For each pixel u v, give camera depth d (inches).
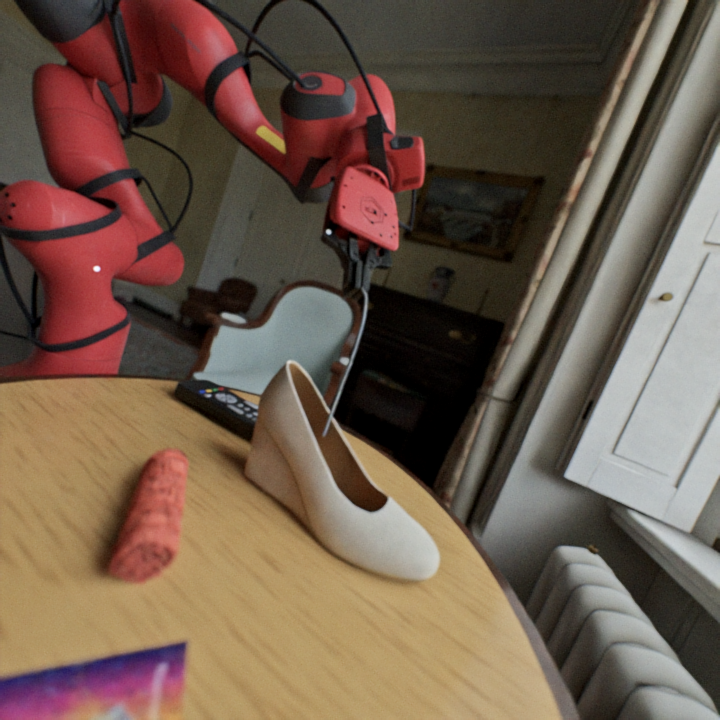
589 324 33.01
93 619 5.87
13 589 5.85
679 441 27.14
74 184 17.40
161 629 6.12
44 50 112.50
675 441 27.25
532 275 38.62
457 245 102.98
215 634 6.39
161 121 21.73
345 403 105.83
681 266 27.52
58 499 8.04
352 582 9.01
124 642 5.71
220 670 5.84
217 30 16.36
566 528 33.01
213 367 46.84
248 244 160.28
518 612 10.44
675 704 13.56
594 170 34.96
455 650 8.12
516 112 100.32
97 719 4.67
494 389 40.75
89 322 17.23
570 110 94.36
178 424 13.96
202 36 15.94
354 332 56.21
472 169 100.11
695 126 30.34
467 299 103.71
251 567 8.24
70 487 8.54
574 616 20.55
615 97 34.75
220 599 7.12
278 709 5.60
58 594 6.04
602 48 85.03
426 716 6.38
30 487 8.08
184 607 6.67
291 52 126.58
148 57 17.50
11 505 7.42
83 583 6.39
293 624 7.19
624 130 33.58
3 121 107.04
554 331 38.35
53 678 4.91
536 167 97.32
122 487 9.23
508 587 11.54
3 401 10.99
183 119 164.17
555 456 33.69
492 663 8.15
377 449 20.45
